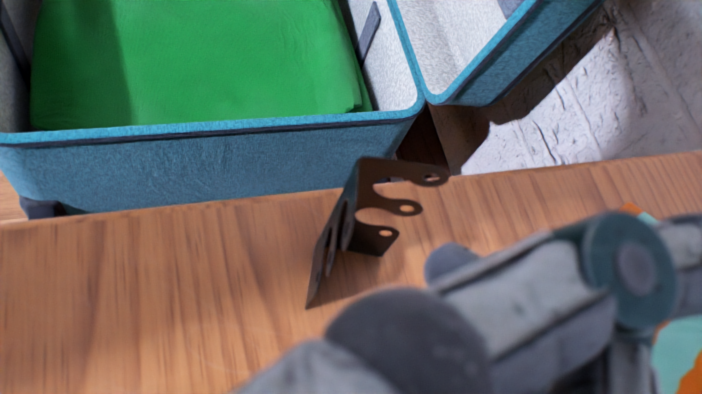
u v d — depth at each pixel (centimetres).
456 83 44.3
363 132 47.6
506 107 58.6
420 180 16.6
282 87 55.6
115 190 46.7
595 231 7.2
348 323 6.0
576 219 25.8
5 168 40.9
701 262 8.0
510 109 58.0
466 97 46.2
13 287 18.6
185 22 56.1
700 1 36.1
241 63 55.8
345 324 6.1
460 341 5.8
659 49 39.5
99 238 20.1
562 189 26.5
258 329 19.9
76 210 48.3
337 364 5.4
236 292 20.4
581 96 47.5
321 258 18.9
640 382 8.0
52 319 18.4
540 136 53.4
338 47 56.4
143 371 18.4
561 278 7.0
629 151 43.1
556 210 25.8
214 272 20.5
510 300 6.7
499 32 39.7
